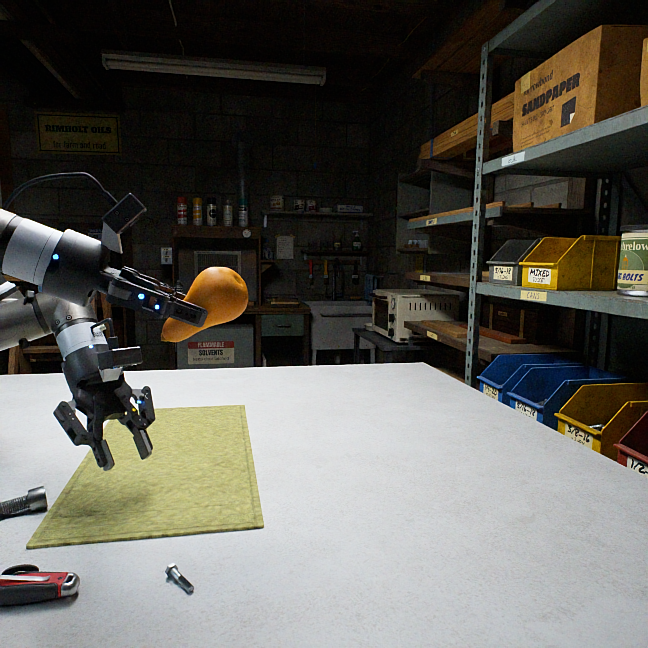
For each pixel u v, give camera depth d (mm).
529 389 1381
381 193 4062
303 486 803
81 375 718
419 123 3239
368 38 3333
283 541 648
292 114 4203
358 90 4338
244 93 4118
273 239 4306
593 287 1201
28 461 884
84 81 3188
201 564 597
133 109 3985
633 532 681
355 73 3940
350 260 4429
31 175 3910
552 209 1633
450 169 2314
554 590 559
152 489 776
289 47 3260
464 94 2626
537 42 1445
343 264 4443
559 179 1895
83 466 856
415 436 1034
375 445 982
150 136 4029
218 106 4090
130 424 756
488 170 1458
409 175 2808
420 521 701
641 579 581
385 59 3802
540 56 1514
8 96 3814
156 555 614
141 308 541
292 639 482
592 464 905
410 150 3415
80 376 718
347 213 4182
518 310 1937
